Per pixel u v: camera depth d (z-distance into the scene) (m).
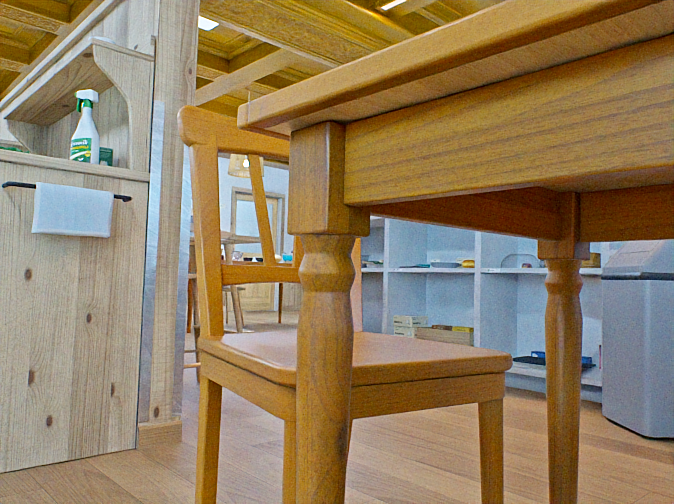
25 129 2.662
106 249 1.745
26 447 1.579
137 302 1.807
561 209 0.942
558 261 0.944
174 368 1.885
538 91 0.416
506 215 0.824
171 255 1.891
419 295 3.965
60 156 2.553
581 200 0.940
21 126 2.651
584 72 0.391
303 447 0.565
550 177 0.405
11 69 5.855
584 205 0.936
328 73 0.500
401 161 0.513
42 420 1.608
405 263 3.872
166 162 1.888
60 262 1.653
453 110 0.473
